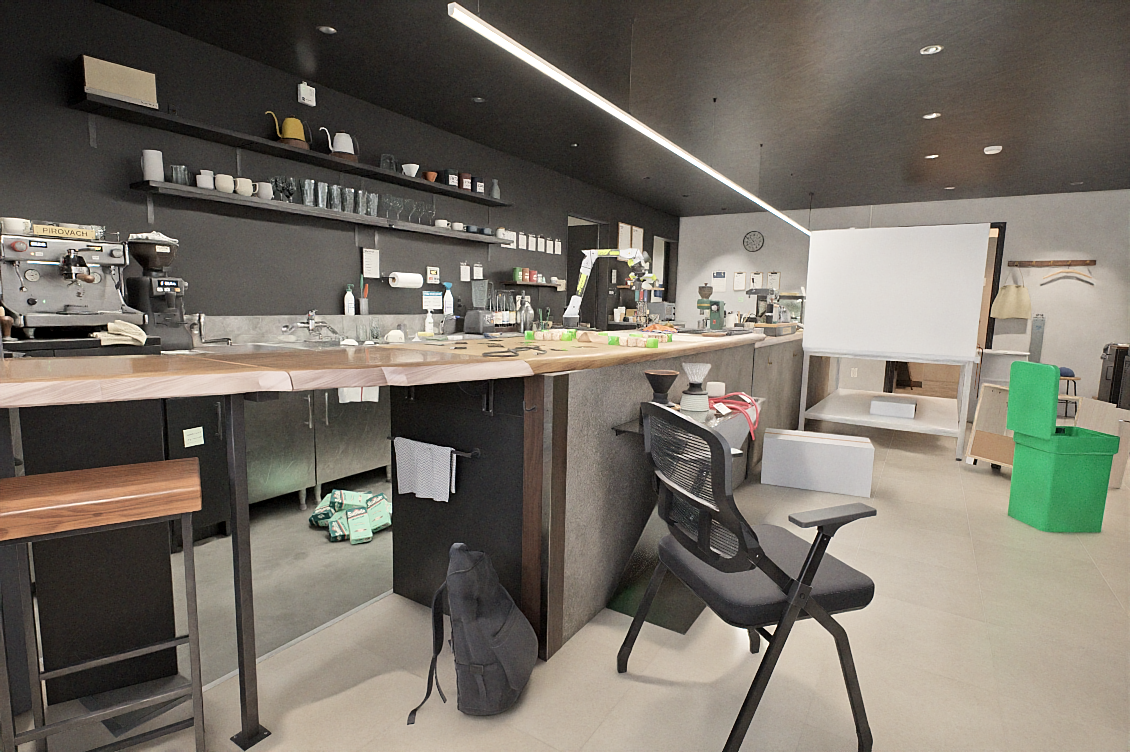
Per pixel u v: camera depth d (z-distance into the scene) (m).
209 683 1.651
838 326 4.653
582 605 1.966
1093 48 2.768
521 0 2.448
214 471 2.571
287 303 3.422
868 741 1.423
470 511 1.926
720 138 4.405
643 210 7.393
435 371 1.477
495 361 1.618
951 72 3.085
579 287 3.321
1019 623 2.072
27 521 1.047
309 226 3.498
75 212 2.548
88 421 1.516
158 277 2.515
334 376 1.361
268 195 3.087
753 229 7.885
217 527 2.670
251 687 1.432
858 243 4.518
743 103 3.632
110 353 2.206
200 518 2.538
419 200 4.215
